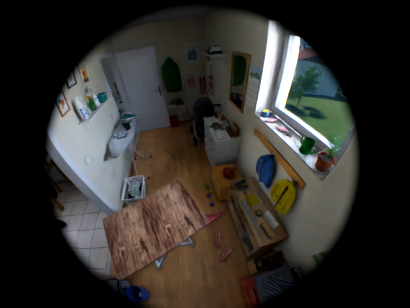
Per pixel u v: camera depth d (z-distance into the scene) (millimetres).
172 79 3152
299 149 1014
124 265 999
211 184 2443
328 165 802
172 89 3359
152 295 1334
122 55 2551
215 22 1994
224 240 1776
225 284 1412
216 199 2226
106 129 2036
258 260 1570
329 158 833
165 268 1557
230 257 1622
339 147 802
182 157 2995
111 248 1093
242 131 1949
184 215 1310
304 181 994
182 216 1304
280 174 1285
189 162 2872
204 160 2894
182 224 1248
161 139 3529
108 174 1904
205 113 2587
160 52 2810
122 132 2201
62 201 2254
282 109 1330
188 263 1595
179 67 3110
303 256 1061
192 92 3582
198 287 1403
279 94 1309
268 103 1474
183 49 2863
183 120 4079
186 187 2422
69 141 1226
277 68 1222
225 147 2055
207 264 1579
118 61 2606
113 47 2485
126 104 3272
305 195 1004
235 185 1711
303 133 1101
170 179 2569
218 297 1317
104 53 2069
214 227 1909
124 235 1180
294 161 1075
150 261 1028
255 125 1578
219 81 2483
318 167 863
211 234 1842
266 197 1567
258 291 898
